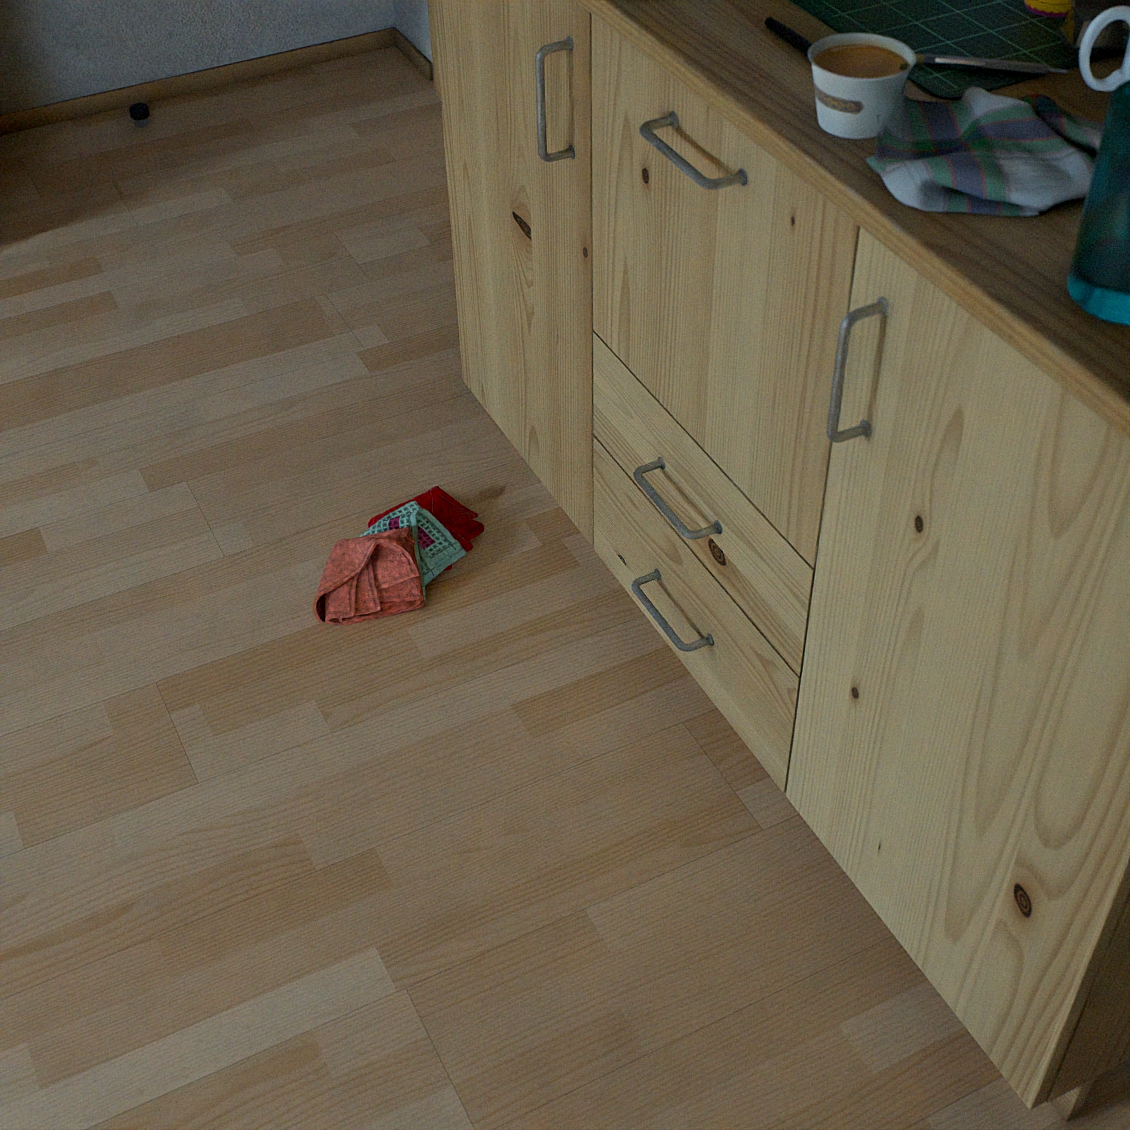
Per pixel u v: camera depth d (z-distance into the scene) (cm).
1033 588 120.8
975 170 120.9
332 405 247.2
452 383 251.1
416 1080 161.1
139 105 316.7
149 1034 165.5
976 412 120.1
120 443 240.9
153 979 170.5
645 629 209.1
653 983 169.1
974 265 115.6
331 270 276.7
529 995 168.3
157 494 231.7
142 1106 159.5
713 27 147.0
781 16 148.6
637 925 174.6
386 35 341.8
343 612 208.7
